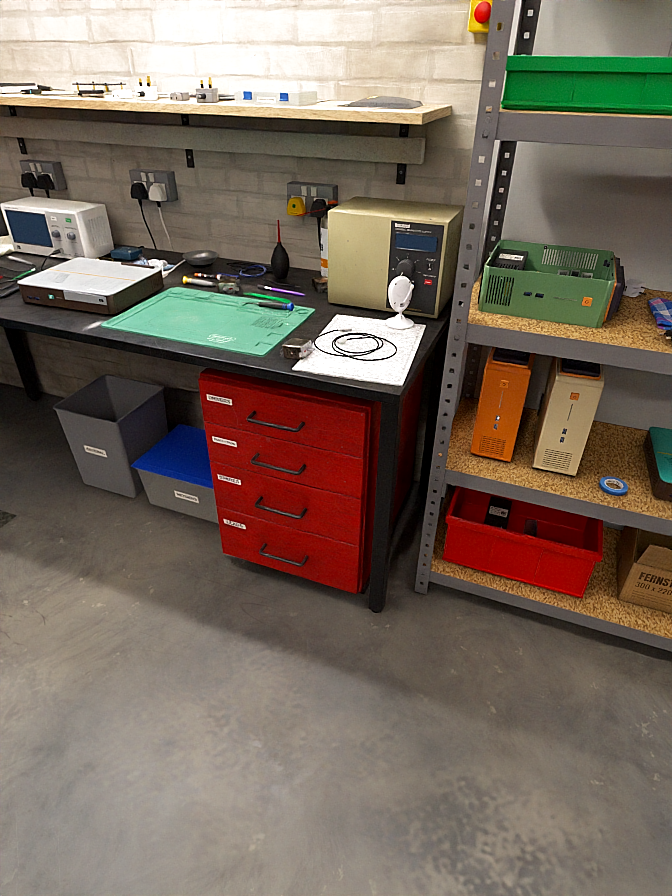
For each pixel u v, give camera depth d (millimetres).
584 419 1282
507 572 1573
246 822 1162
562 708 1373
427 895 1063
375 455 1387
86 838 1135
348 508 1407
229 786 1219
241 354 1268
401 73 1432
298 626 1564
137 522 1907
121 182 1896
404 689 1411
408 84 1440
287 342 1250
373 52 1431
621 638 1541
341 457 1327
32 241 1846
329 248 1438
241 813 1176
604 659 1487
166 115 1715
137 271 1572
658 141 907
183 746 1289
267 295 1585
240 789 1214
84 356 2406
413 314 1450
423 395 1902
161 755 1272
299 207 1640
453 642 1526
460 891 1069
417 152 1478
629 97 945
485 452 1422
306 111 1281
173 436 2018
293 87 1543
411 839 1139
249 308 1483
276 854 1116
